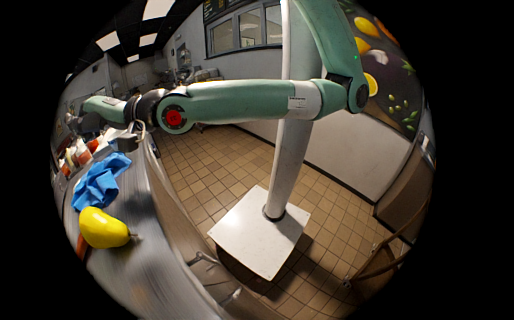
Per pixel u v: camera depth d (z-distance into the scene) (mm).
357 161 987
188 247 277
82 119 95
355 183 1071
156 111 163
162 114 159
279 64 1191
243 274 672
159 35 2357
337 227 865
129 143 104
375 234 664
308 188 1264
